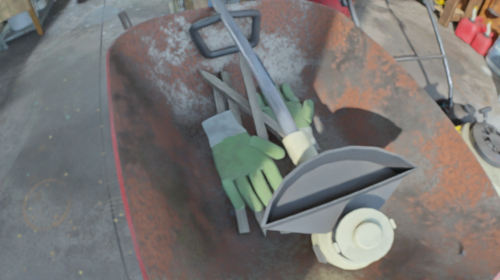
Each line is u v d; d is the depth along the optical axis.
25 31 1.659
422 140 0.513
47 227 0.919
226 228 0.572
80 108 1.246
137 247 0.338
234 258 0.513
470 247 0.380
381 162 0.402
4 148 1.123
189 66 0.702
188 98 0.739
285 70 0.779
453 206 0.452
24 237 0.889
